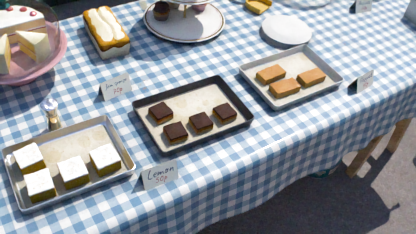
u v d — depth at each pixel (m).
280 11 1.526
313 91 1.239
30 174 0.903
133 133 1.065
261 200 1.174
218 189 1.035
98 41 1.212
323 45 1.411
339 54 1.387
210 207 1.068
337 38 1.450
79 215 0.894
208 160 1.033
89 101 1.124
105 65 1.227
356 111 1.219
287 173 1.188
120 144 1.016
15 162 0.960
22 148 0.948
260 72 1.238
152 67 1.242
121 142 1.007
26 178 0.895
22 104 1.091
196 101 1.159
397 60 1.406
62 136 1.025
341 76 1.264
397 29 1.544
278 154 1.097
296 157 1.164
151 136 1.032
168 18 1.388
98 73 1.201
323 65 1.313
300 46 1.347
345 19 1.543
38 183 0.890
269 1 1.524
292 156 1.146
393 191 1.952
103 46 1.202
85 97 1.132
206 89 1.195
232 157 1.047
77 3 2.724
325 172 1.928
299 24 1.420
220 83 1.209
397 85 1.313
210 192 1.023
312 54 1.340
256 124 1.131
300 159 1.186
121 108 1.119
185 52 1.305
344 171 2.005
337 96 1.243
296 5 1.568
